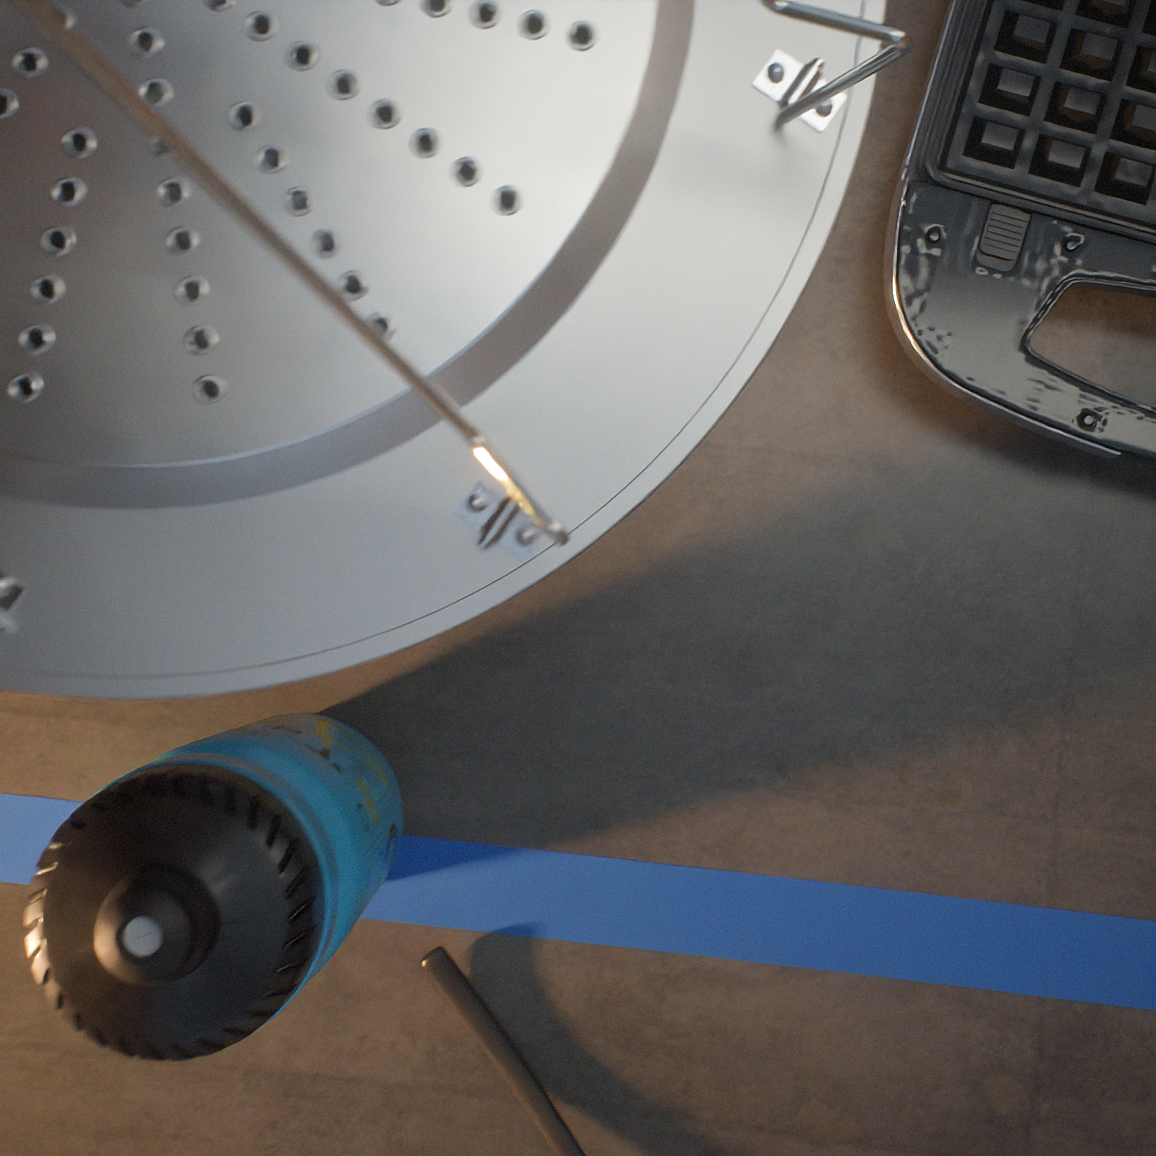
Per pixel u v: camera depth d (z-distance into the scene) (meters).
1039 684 0.520
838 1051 0.516
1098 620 0.521
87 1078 0.516
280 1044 0.516
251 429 0.203
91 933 0.327
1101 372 0.524
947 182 0.495
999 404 0.503
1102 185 0.499
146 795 0.332
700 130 0.208
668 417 0.207
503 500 0.204
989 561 0.522
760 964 0.517
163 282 0.203
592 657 0.521
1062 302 0.525
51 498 0.205
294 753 0.394
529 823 0.519
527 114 0.205
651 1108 0.515
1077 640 0.521
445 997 0.517
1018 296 0.491
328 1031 0.516
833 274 0.526
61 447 0.203
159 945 0.314
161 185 0.203
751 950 0.517
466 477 0.207
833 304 0.525
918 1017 0.516
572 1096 0.515
